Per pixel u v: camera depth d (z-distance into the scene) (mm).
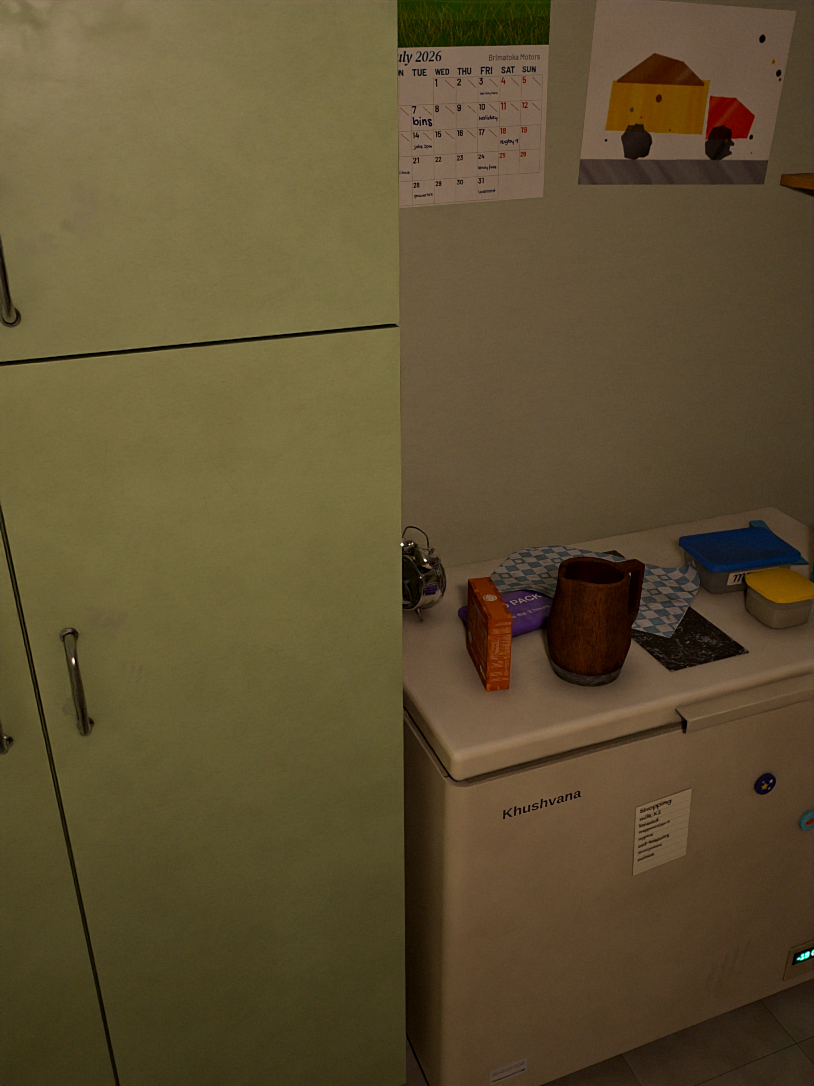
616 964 1700
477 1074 1682
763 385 2106
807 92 1850
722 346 2022
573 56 1654
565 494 2029
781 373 2111
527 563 1870
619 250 1840
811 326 2088
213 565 1172
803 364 2123
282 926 1460
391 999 1621
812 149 1906
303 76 985
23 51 889
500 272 1768
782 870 1771
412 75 1567
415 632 1646
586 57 1663
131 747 1234
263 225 1030
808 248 2000
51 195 945
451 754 1363
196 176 986
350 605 1269
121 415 1057
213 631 1209
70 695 1173
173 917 1375
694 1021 1872
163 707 1228
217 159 987
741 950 1830
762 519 2049
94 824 1261
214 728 1269
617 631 1456
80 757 1213
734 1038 1900
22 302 974
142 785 1264
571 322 1865
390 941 1562
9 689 1140
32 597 1105
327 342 1109
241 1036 1525
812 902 1853
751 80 1794
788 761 1643
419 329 1755
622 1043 1810
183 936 1396
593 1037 1767
